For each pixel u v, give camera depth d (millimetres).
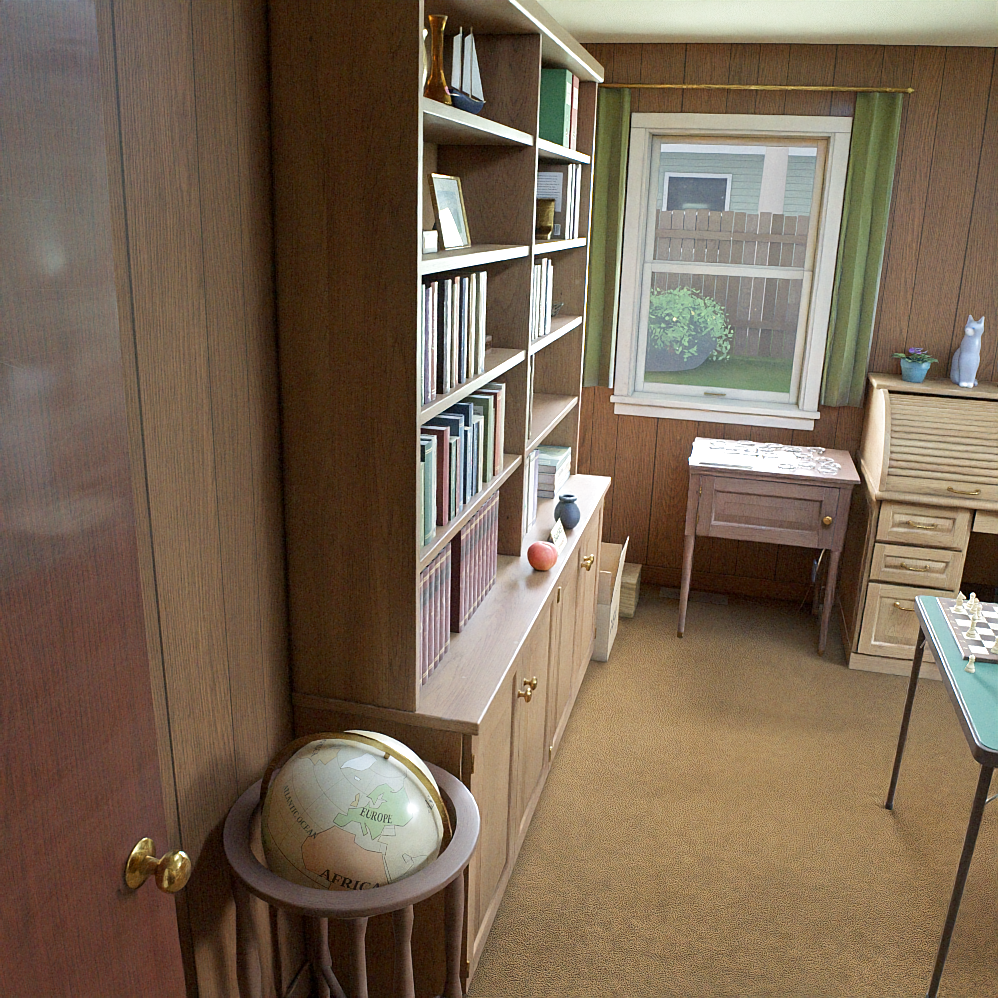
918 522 3512
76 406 967
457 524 2009
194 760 1549
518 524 2630
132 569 1092
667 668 3718
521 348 2484
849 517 4234
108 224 984
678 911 2412
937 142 3713
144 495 1341
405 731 1852
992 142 3662
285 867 1508
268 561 1740
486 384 2342
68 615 987
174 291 1359
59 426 944
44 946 994
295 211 1599
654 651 3859
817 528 3698
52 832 992
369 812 1496
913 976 2205
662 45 3870
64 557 972
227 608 1608
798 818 2803
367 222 1572
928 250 3837
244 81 1478
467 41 2111
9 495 886
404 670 1807
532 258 2411
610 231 4085
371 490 1714
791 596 4395
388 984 2061
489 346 2390
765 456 3846
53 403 932
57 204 905
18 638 916
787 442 4209
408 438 1666
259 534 1695
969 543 4100
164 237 1320
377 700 1843
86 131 933
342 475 1720
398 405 1653
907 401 3641
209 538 1528
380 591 1770
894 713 3417
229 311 1514
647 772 3021
